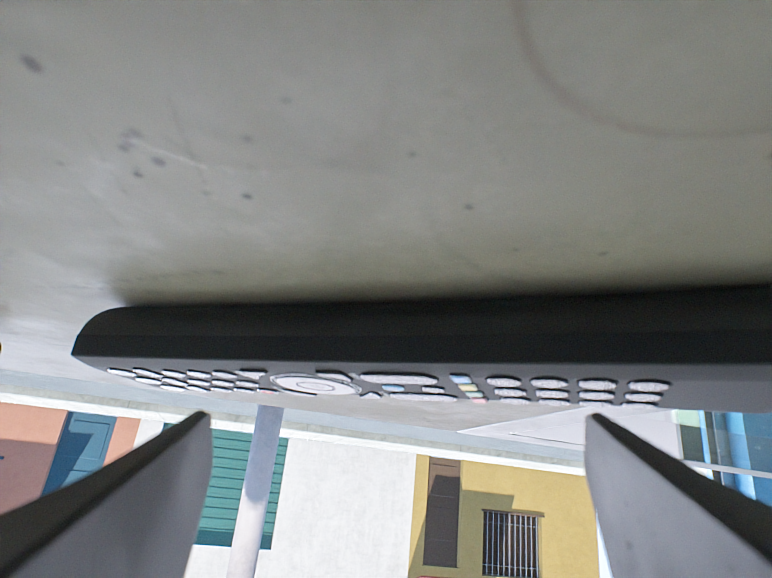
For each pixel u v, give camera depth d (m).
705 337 0.115
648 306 0.123
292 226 0.118
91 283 0.170
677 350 0.116
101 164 0.102
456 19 0.063
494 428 0.394
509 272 0.129
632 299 0.126
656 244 0.109
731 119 0.074
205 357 0.161
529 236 0.111
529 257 0.121
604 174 0.089
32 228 0.134
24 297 0.193
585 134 0.080
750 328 0.112
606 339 0.122
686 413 2.101
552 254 0.118
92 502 0.064
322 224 0.116
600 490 0.090
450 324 0.139
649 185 0.090
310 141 0.088
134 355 0.169
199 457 0.093
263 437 3.153
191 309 0.174
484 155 0.087
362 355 0.144
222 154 0.094
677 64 0.066
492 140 0.083
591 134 0.080
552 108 0.075
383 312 0.149
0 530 0.058
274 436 3.185
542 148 0.084
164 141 0.093
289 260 0.136
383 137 0.085
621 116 0.076
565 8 0.060
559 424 0.344
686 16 0.060
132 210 0.119
